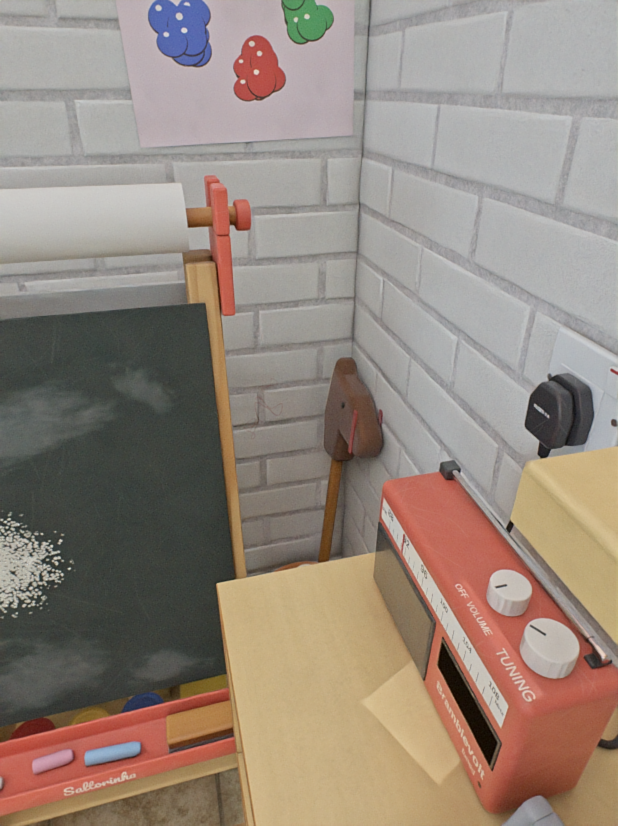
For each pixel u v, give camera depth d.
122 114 0.711
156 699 0.918
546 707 0.295
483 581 0.365
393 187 0.728
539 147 0.447
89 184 0.741
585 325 0.426
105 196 0.524
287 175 0.801
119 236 0.533
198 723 0.736
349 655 0.457
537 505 0.132
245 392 0.967
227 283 0.571
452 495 0.442
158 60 0.690
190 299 0.579
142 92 0.703
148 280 0.825
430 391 0.696
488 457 0.583
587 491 0.124
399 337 0.770
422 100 0.626
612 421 0.397
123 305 0.640
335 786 0.372
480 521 0.415
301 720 0.411
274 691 0.430
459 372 0.619
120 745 0.723
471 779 0.364
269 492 1.094
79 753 0.731
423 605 0.400
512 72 0.466
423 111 0.622
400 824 0.353
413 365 0.736
